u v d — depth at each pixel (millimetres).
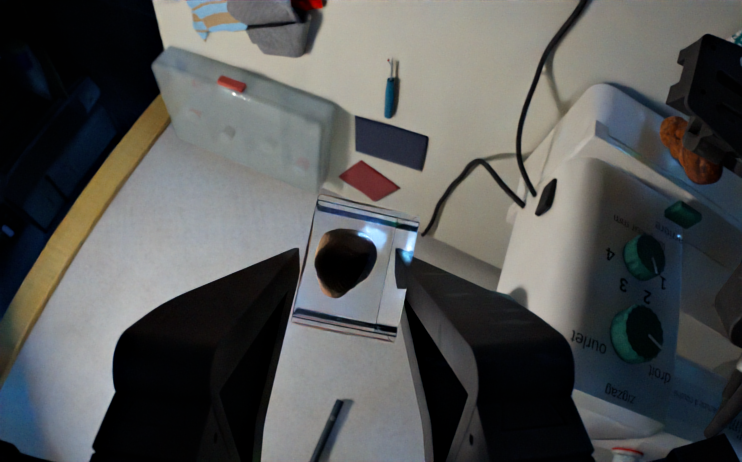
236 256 693
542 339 75
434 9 374
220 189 736
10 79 2103
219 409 73
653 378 259
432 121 506
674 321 283
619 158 322
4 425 505
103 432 61
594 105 343
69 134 2383
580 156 341
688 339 673
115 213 683
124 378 68
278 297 117
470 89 441
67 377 562
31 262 2413
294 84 544
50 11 1810
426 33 402
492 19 358
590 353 259
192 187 728
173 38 546
